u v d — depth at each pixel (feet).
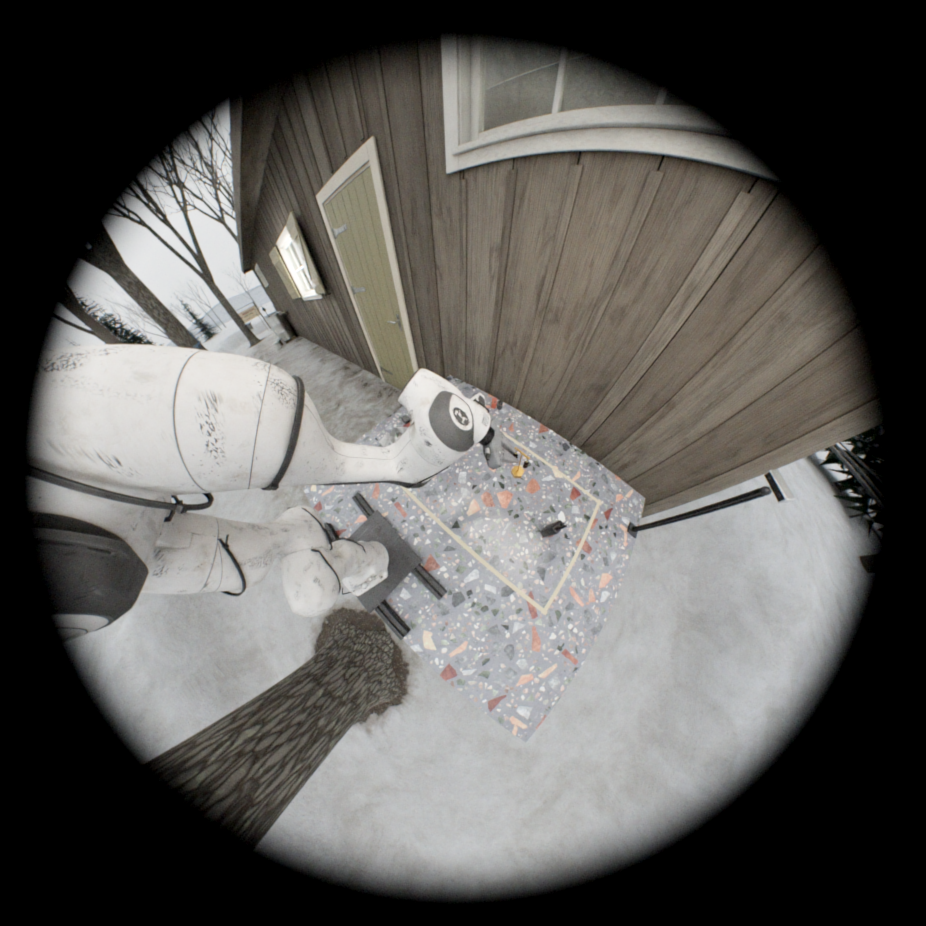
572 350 2.262
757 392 0.779
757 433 0.922
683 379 1.380
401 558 1.960
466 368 4.138
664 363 1.456
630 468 2.802
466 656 1.516
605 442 2.912
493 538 2.206
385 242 2.441
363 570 1.501
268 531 0.693
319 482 0.551
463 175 1.087
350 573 1.291
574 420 3.130
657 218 0.600
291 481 0.410
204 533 0.382
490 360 3.477
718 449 1.401
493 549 2.137
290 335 14.089
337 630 3.021
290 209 2.457
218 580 0.391
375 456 0.835
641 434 2.256
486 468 2.719
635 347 1.607
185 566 0.288
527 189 0.983
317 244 3.306
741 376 0.851
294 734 0.799
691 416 1.523
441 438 0.719
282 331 13.179
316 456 0.448
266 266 6.925
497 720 1.114
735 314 0.635
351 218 2.204
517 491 2.520
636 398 2.013
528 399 3.591
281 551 0.810
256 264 7.747
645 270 0.986
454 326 3.377
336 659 2.204
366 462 0.775
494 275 2.094
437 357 4.498
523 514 2.349
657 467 2.325
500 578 1.957
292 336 14.351
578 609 1.690
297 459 0.364
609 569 1.886
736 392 0.960
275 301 12.048
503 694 1.271
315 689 1.449
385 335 5.163
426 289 2.989
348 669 2.105
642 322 1.362
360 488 2.585
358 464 0.734
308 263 3.903
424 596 1.868
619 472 3.057
